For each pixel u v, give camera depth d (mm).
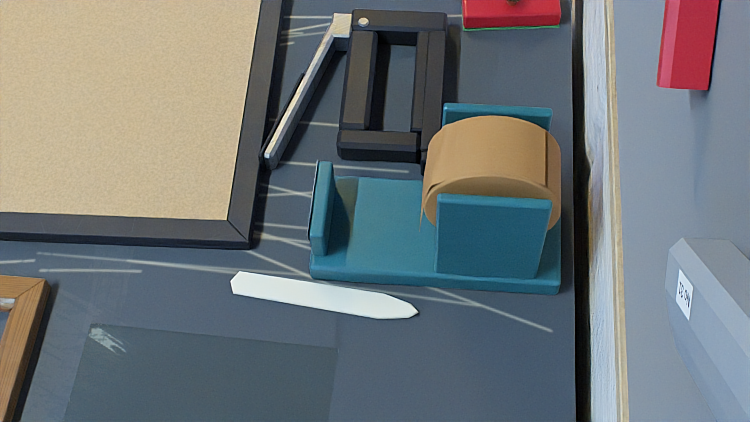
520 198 701
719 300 290
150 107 899
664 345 447
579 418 845
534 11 933
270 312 811
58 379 788
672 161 453
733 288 294
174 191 854
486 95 912
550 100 907
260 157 856
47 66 926
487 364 783
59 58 930
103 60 928
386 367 784
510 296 811
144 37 940
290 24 960
